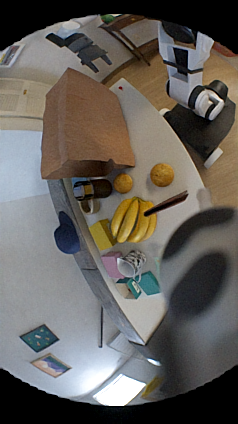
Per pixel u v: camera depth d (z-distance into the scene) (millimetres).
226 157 650
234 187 662
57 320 985
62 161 227
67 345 822
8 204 1120
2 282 748
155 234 409
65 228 573
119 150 325
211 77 384
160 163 334
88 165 437
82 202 556
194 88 232
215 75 337
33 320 774
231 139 568
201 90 227
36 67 409
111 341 1240
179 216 348
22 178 944
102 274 602
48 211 1546
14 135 472
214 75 345
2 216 1021
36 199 1455
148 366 824
